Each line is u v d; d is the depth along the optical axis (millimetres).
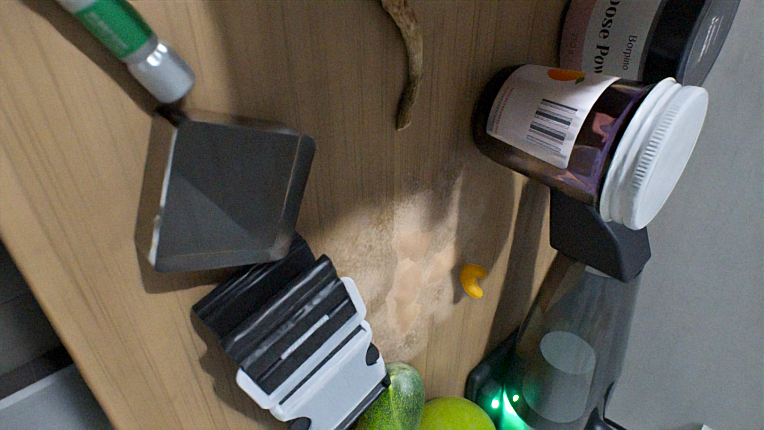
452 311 346
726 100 337
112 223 140
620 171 194
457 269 322
